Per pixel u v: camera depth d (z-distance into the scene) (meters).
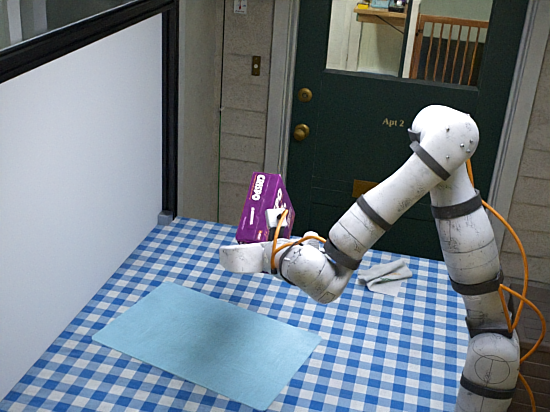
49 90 1.502
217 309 1.864
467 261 1.205
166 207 2.298
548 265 2.977
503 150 2.834
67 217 1.671
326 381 1.636
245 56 2.919
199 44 2.721
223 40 2.865
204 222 2.315
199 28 2.675
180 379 1.608
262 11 2.826
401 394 1.612
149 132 2.094
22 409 1.489
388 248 3.235
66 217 1.666
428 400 1.600
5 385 1.514
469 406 1.305
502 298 1.229
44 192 1.548
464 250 1.199
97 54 1.692
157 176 2.216
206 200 3.140
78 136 1.662
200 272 2.032
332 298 1.187
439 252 3.186
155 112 2.116
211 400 1.552
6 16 1.487
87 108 1.685
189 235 2.228
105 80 1.755
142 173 2.090
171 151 2.210
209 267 2.060
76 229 1.727
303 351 1.727
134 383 1.586
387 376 1.667
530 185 2.860
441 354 1.758
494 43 2.771
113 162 1.877
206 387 1.585
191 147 2.804
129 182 2.004
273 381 1.619
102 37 1.616
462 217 1.200
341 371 1.672
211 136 3.082
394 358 1.731
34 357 1.620
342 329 1.826
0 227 1.401
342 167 3.118
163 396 1.554
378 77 2.934
